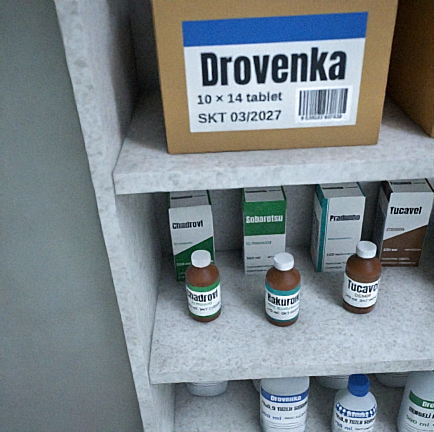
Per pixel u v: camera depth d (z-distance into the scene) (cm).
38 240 83.7
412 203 70.4
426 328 65.5
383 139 50.0
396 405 87.9
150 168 47.0
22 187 78.1
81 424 111.5
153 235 73.7
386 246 74.7
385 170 46.7
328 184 72.5
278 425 81.0
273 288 63.7
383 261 76.3
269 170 46.4
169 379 62.3
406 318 67.3
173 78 45.1
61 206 80.2
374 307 69.4
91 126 43.2
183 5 41.6
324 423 85.6
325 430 84.4
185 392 92.5
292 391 76.3
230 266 78.9
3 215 80.9
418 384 75.2
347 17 42.2
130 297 54.1
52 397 106.2
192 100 46.2
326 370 62.0
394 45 57.2
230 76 44.9
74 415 109.7
